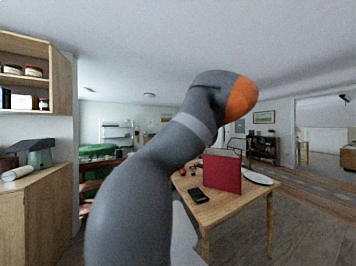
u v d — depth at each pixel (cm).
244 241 94.9
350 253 85.5
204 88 27.5
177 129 21.3
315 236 98.7
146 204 14.3
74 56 103.9
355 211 126.9
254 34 80.8
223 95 26.7
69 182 95.3
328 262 80.0
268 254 82.6
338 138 362.4
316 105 351.0
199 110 23.0
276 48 95.7
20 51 82.2
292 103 251.5
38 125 90.3
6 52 82.1
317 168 253.3
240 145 380.3
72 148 100.3
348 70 135.4
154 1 59.0
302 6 62.0
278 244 92.3
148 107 355.4
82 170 113.9
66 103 92.2
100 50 96.7
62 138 97.1
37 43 74.4
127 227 12.2
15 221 55.9
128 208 13.4
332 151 373.8
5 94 73.1
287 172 233.0
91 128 285.4
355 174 221.3
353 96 259.8
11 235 55.3
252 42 88.6
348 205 136.1
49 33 78.7
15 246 55.9
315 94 219.0
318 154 373.7
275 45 92.1
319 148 400.4
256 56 106.6
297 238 97.1
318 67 127.8
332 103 322.0
